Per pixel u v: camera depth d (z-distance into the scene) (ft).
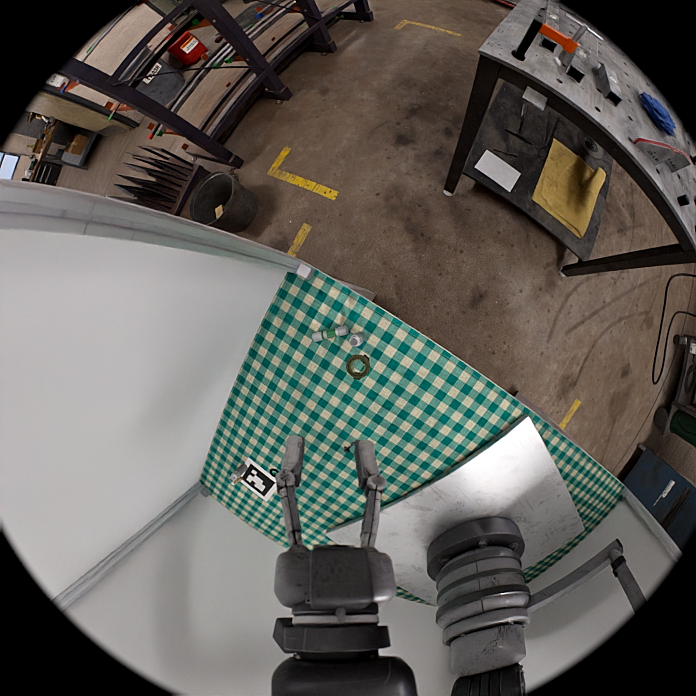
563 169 2.368
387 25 2.887
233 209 3.515
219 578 1.080
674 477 1.461
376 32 3.002
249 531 1.602
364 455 0.549
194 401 1.110
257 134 3.962
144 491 0.940
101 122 3.649
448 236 3.600
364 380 1.293
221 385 1.312
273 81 3.084
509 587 0.680
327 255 4.024
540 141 2.386
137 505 0.902
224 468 1.601
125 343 0.556
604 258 2.046
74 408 0.419
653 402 2.836
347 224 3.891
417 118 3.350
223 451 1.573
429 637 1.079
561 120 2.162
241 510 1.646
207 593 0.920
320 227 3.984
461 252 3.593
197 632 0.602
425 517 1.274
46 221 0.171
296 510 0.397
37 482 0.261
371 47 3.143
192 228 0.523
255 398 1.444
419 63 3.054
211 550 1.257
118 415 0.622
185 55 3.367
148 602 0.597
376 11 2.782
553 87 0.712
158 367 0.751
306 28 2.839
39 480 0.271
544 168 2.462
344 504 1.429
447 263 3.663
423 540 1.301
